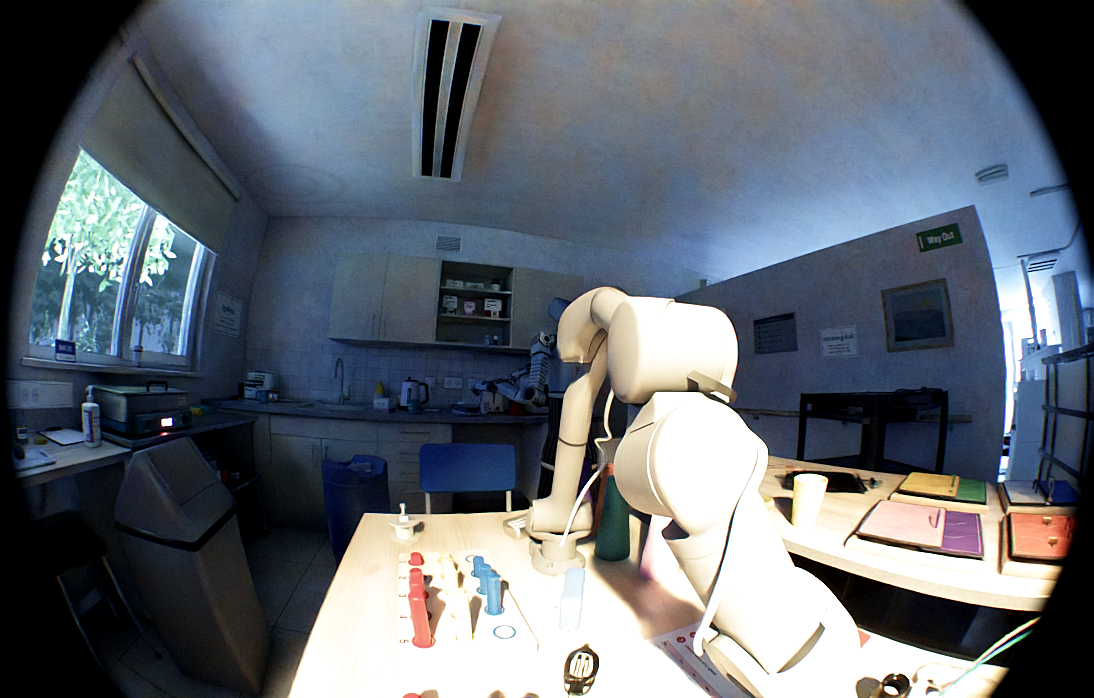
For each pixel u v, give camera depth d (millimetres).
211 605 381
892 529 313
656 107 1290
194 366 1336
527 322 2533
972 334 736
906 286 1164
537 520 533
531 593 454
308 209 2112
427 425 1988
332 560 1404
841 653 96
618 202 2301
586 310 345
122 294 616
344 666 220
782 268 2139
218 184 1209
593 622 378
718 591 133
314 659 211
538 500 565
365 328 2107
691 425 152
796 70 792
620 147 1657
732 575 136
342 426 1792
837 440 1644
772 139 1311
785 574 133
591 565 552
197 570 386
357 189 1976
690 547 149
